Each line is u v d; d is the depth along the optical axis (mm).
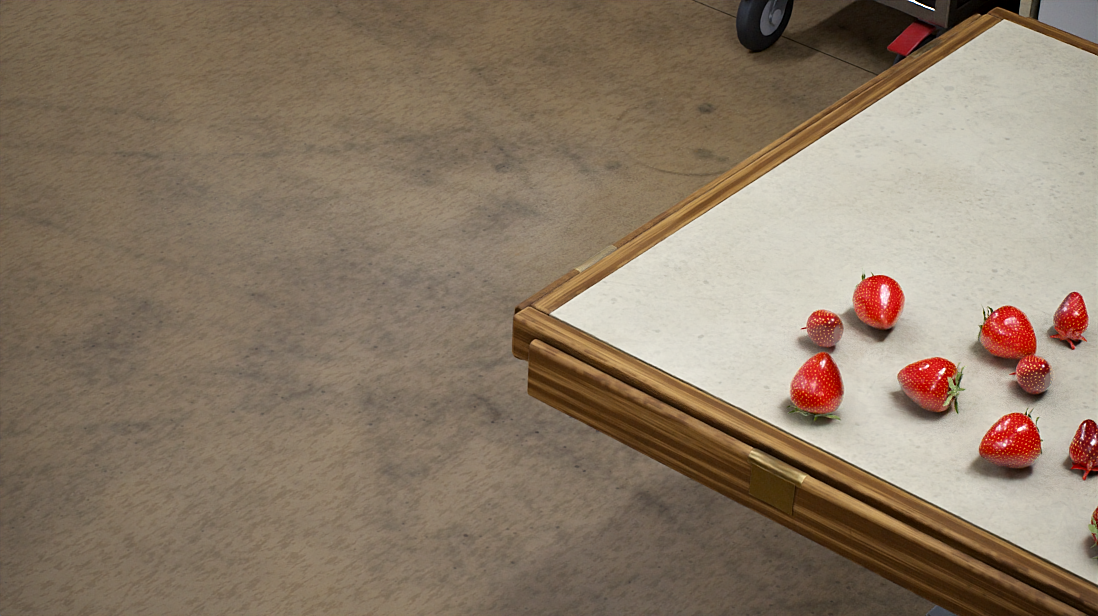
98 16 4156
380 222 3683
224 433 3271
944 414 2081
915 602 3048
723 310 2191
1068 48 2593
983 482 2010
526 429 3300
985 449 2006
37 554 3064
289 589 3031
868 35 4187
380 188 3756
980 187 2368
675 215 2311
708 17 4217
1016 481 2012
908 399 2096
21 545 3076
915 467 2023
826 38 4174
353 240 3643
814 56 4123
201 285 3539
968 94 2508
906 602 3048
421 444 3267
